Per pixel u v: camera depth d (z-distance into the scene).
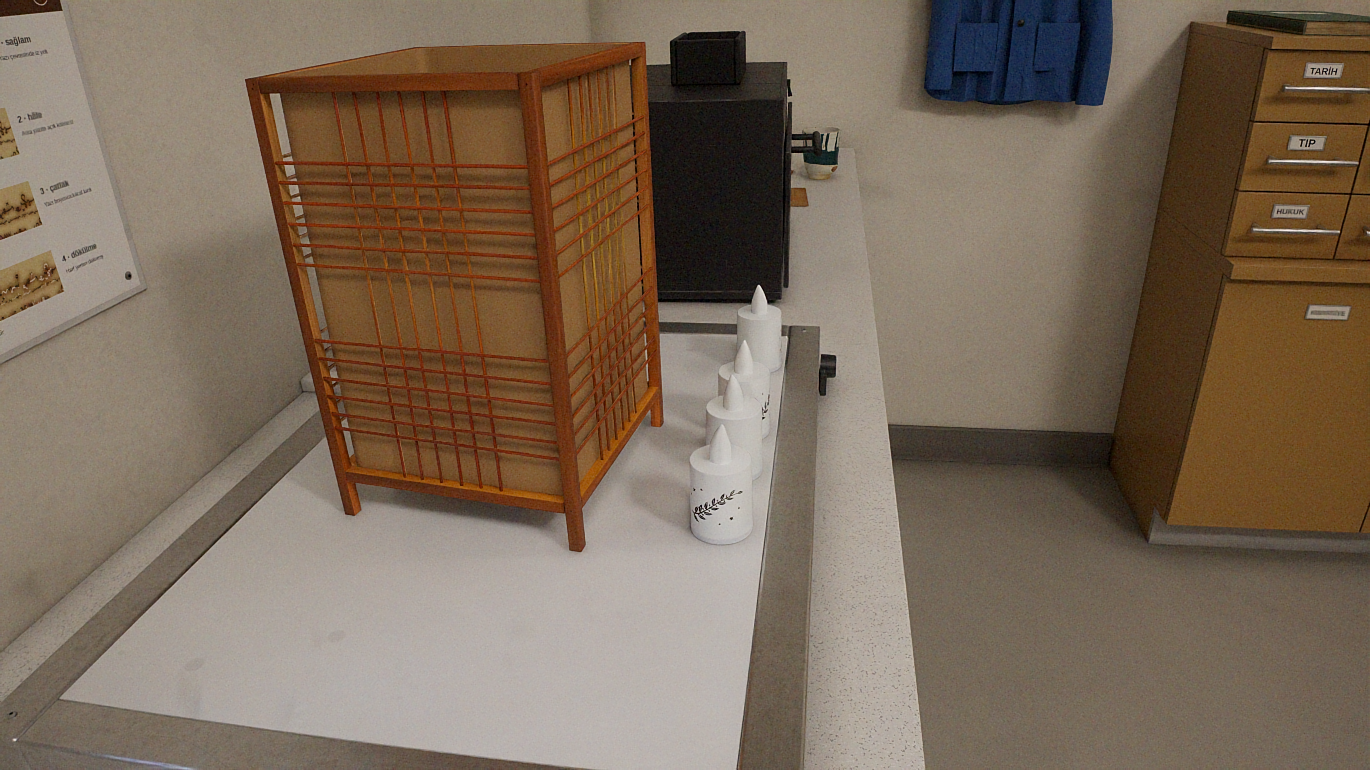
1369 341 1.734
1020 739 1.581
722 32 1.304
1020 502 2.275
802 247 1.409
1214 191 1.789
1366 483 1.868
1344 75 1.561
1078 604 1.907
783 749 0.460
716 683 0.506
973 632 1.844
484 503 0.686
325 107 0.537
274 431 0.900
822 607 0.628
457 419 0.615
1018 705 1.655
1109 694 1.668
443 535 0.648
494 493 0.623
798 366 0.893
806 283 1.253
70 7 0.646
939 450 2.475
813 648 0.591
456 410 0.604
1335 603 1.862
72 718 0.489
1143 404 2.162
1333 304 1.715
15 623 0.620
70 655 0.537
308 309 0.602
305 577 0.607
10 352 0.608
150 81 0.734
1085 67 1.914
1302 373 1.786
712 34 1.306
